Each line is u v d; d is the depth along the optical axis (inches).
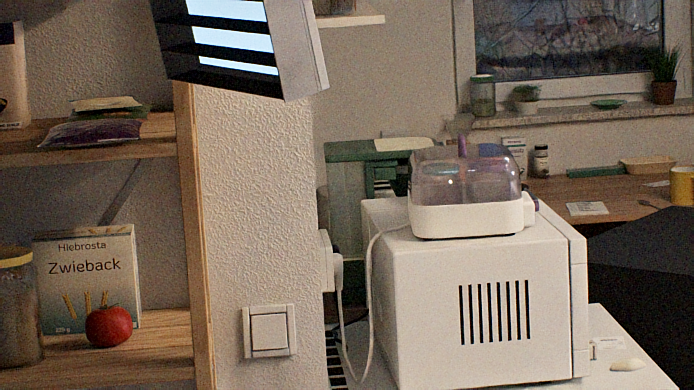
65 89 91.23
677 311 132.86
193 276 81.14
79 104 86.83
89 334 86.01
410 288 103.32
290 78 66.98
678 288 132.38
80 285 88.98
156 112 90.77
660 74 196.03
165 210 93.10
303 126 92.84
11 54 86.38
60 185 92.28
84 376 81.75
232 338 94.95
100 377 81.83
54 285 88.88
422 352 104.27
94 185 92.45
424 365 104.46
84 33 90.70
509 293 104.13
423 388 104.76
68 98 91.34
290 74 66.95
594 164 196.51
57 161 79.48
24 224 92.54
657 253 139.24
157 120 87.82
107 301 89.29
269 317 94.49
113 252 88.78
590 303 138.26
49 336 89.29
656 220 151.87
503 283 103.97
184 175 80.09
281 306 94.47
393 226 110.35
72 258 88.65
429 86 192.83
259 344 94.58
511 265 103.79
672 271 132.93
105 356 84.85
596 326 119.11
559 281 104.38
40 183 92.16
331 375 111.17
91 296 89.15
